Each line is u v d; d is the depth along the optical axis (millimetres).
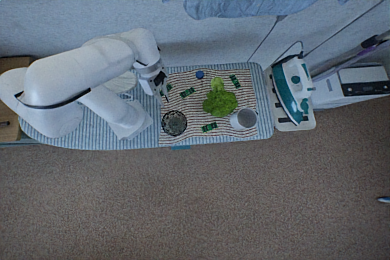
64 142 760
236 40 949
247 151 1603
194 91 820
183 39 905
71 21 716
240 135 775
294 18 801
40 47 876
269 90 855
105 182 1524
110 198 1494
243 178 1546
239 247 1418
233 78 838
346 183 1547
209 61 1178
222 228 1449
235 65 859
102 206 1478
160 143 763
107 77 358
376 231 1461
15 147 1587
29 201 1482
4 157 1566
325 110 1707
